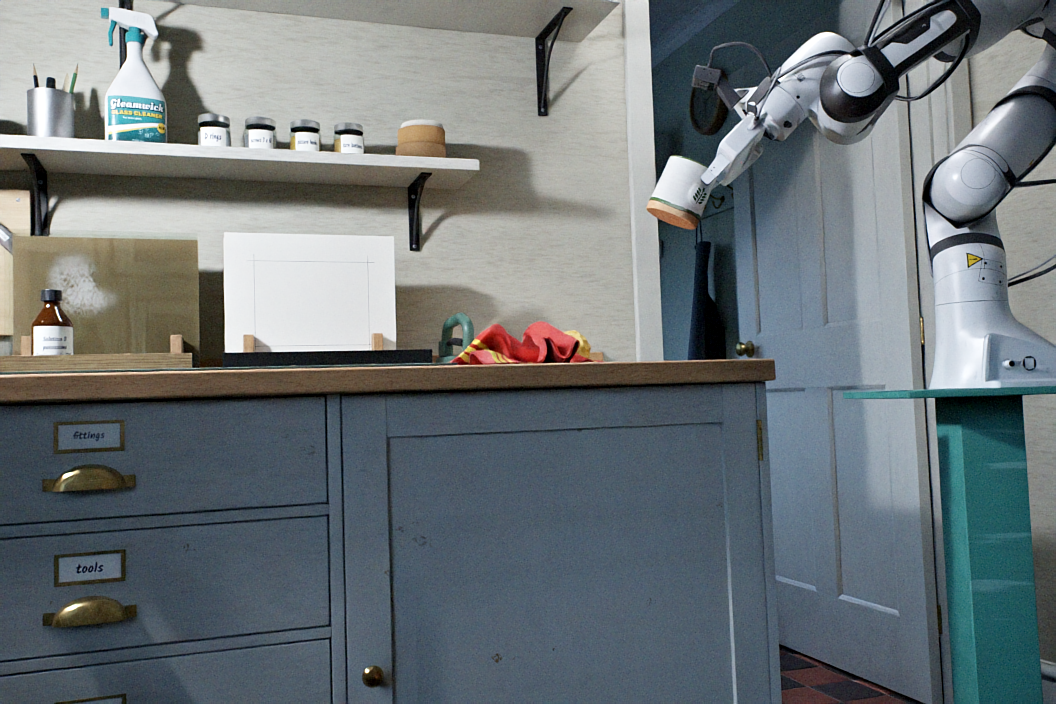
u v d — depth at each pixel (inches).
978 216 60.25
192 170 70.44
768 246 124.76
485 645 51.74
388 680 49.64
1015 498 58.98
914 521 99.32
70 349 54.16
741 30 139.29
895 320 101.56
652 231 84.46
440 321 78.46
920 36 55.53
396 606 50.33
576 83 83.81
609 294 83.50
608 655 53.98
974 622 58.72
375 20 77.73
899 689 101.93
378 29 78.39
